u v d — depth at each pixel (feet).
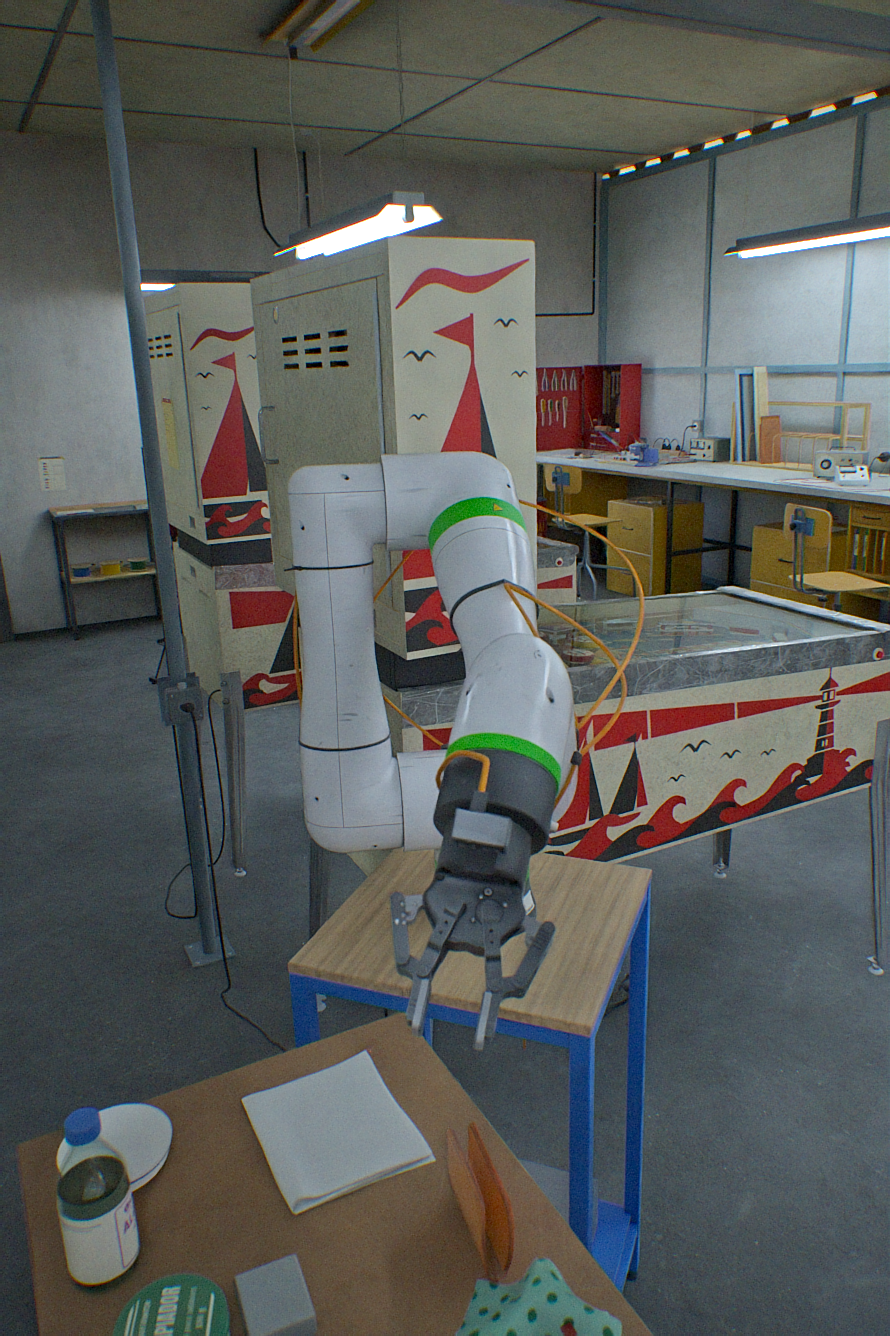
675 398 23.784
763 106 18.630
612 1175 6.505
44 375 20.025
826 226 17.416
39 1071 7.652
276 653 10.222
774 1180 6.425
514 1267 2.871
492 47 14.702
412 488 4.003
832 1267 5.799
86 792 12.795
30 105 16.970
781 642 7.216
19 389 19.877
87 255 19.860
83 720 15.501
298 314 6.085
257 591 9.965
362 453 5.531
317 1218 3.058
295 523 4.069
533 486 5.540
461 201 23.216
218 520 9.345
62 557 21.027
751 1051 7.629
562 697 2.891
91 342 20.279
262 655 10.156
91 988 8.675
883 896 8.329
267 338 6.690
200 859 8.825
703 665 6.826
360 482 4.021
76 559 21.168
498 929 2.511
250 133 19.491
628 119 19.329
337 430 5.813
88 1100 7.328
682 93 17.549
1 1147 6.904
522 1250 2.925
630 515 22.089
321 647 4.144
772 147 20.009
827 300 19.410
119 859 10.986
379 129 19.519
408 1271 2.868
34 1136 6.995
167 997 8.516
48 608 21.146
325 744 4.190
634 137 20.892
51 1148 3.369
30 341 19.760
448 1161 3.059
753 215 20.732
